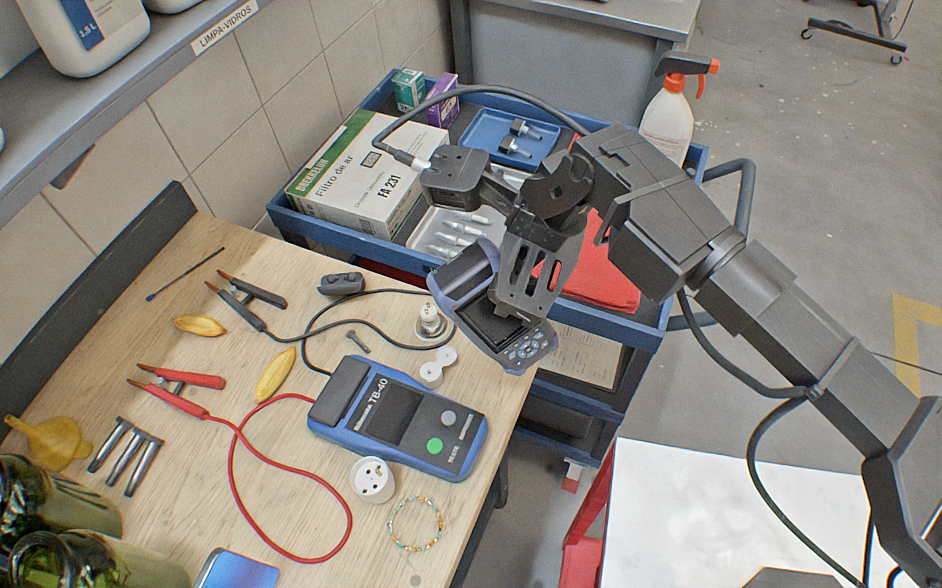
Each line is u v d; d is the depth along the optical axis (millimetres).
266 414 660
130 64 517
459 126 1106
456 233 923
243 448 632
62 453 595
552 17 1403
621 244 310
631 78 1457
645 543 609
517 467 1495
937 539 233
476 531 1199
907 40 3079
